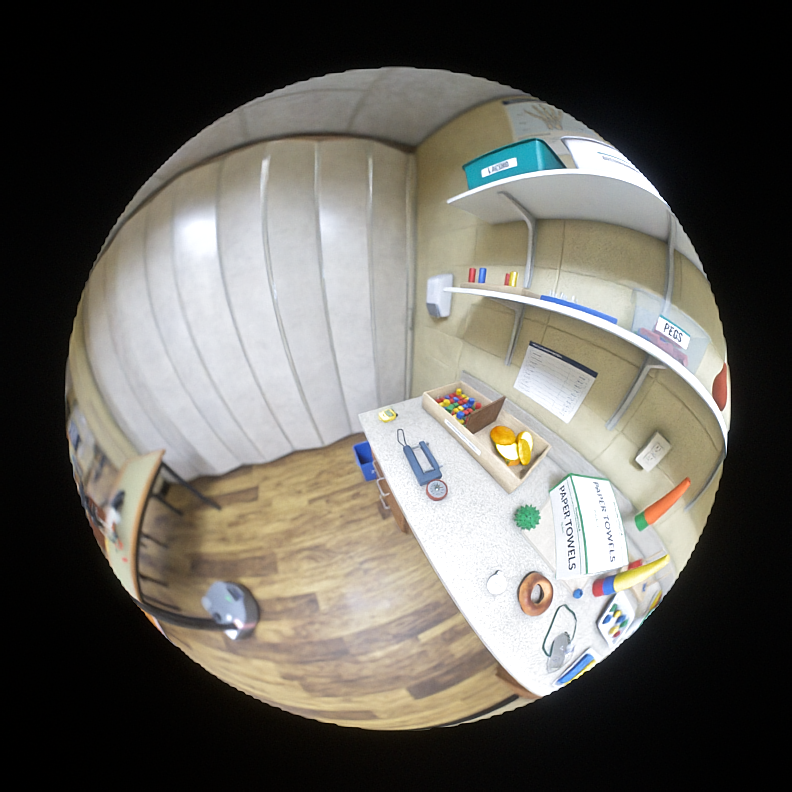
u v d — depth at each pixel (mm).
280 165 280
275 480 1174
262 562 637
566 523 274
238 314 703
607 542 151
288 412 1187
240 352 820
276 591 510
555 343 442
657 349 83
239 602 307
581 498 274
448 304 851
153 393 499
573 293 324
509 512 389
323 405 1293
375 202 634
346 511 1037
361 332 1109
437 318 1007
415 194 682
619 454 272
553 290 380
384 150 402
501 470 453
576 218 181
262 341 845
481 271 444
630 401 235
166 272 281
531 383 572
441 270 823
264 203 398
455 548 330
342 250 770
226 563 531
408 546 852
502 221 398
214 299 572
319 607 497
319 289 866
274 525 871
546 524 328
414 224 826
